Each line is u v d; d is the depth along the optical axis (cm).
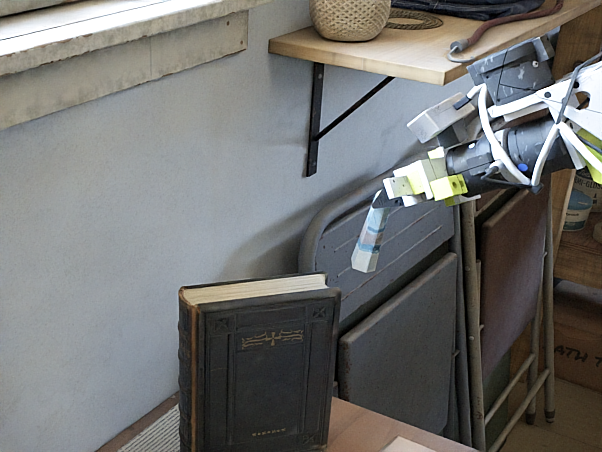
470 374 176.9
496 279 177.1
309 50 108.2
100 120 90.7
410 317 146.3
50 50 77.5
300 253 123.1
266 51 111.2
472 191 93.5
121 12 87.9
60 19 84.4
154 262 105.9
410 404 155.2
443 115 91.8
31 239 88.0
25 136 83.1
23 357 92.4
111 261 99.2
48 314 93.5
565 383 242.9
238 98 109.5
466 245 165.3
